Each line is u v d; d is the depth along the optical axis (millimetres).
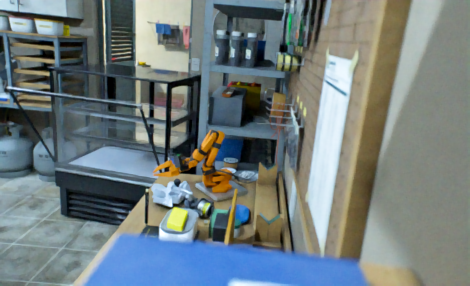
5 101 3142
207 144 1365
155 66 6612
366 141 406
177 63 6571
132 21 4257
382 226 383
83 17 3363
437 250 272
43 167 3329
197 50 3388
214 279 216
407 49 363
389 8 369
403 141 349
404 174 340
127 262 225
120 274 213
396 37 376
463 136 252
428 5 328
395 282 284
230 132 1608
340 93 535
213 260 233
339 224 473
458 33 273
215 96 1650
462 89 260
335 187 514
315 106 766
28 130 3711
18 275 2155
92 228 2684
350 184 424
